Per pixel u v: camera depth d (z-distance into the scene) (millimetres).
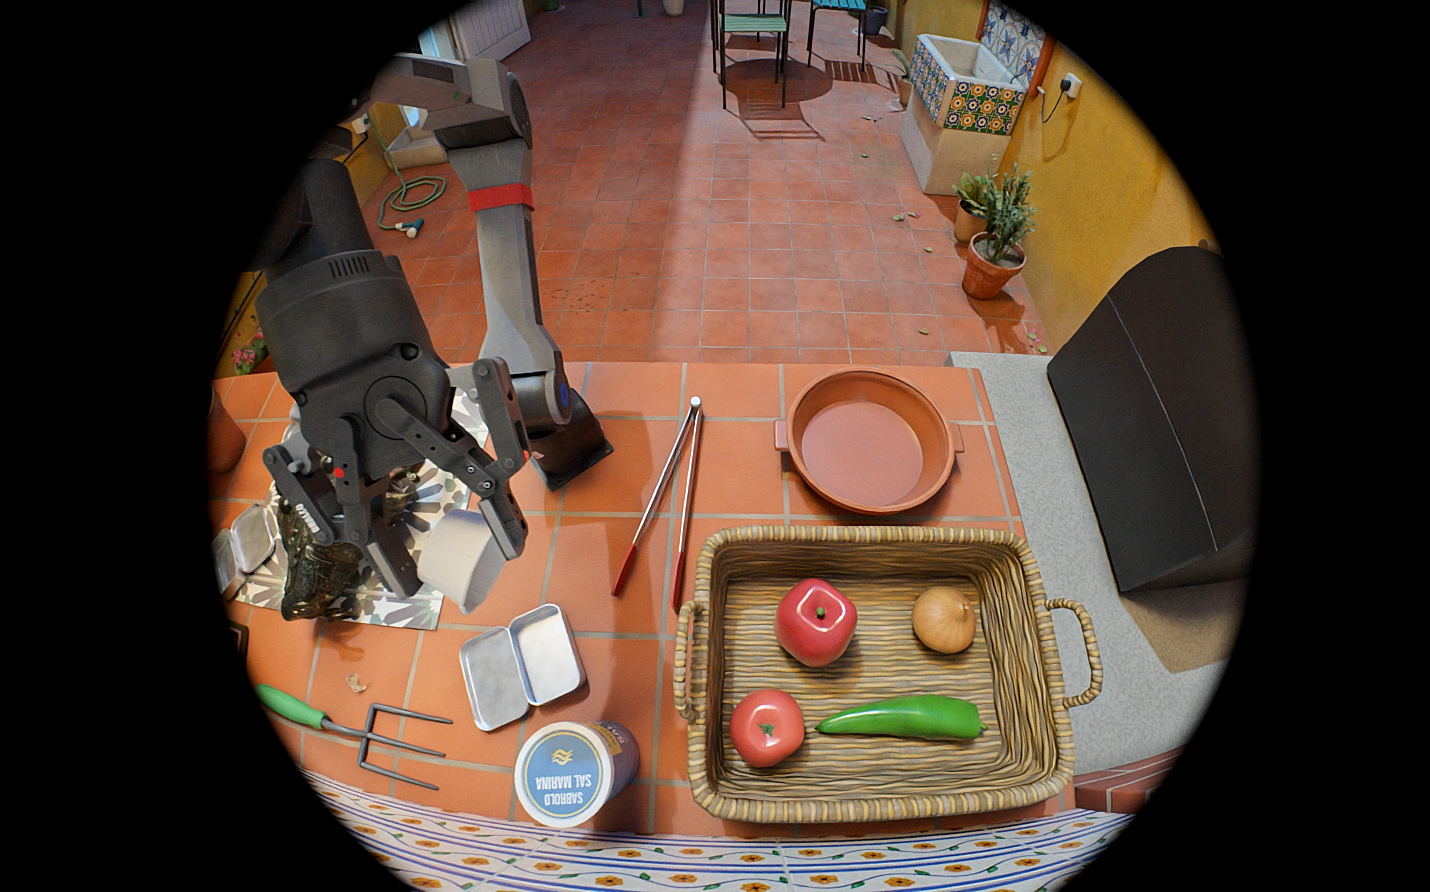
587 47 3418
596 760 329
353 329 183
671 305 1935
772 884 285
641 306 1933
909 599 505
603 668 477
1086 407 678
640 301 1947
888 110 2813
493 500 239
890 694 459
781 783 401
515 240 440
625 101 2859
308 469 215
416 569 253
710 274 2024
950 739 423
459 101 323
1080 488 683
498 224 436
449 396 231
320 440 208
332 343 178
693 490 573
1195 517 474
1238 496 409
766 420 621
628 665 479
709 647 410
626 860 324
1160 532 530
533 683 468
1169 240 1195
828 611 420
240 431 597
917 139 2370
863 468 578
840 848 363
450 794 414
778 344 1835
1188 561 481
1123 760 502
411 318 209
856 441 596
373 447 215
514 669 470
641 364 666
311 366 177
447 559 240
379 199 2406
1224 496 431
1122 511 600
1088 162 1524
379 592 507
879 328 1877
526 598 510
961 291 1988
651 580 521
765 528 444
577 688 454
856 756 433
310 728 432
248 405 641
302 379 180
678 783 427
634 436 609
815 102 2842
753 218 2215
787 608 427
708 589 420
